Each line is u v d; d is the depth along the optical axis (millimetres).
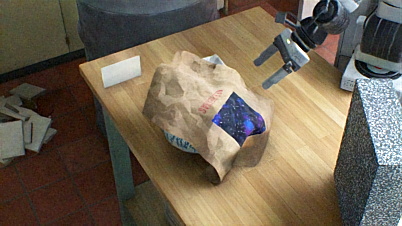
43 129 2615
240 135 1296
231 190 1359
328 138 1488
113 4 2073
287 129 1516
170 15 2113
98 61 1759
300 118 1548
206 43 1825
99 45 2261
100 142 2666
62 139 2686
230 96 1324
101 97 1628
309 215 1299
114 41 2196
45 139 2621
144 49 1804
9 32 2786
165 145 1477
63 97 2920
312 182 1374
